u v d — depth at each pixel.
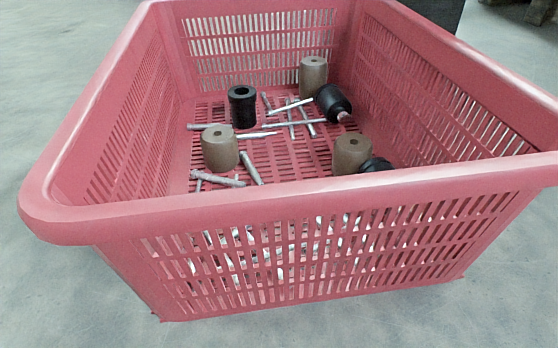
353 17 0.571
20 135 0.548
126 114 0.333
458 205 0.229
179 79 0.588
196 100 0.613
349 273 0.280
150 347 0.285
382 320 0.297
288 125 0.525
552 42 0.784
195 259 0.231
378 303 0.309
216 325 0.298
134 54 0.390
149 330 0.296
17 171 0.475
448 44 0.346
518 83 0.269
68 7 1.172
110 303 0.317
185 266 0.235
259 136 0.507
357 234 0.237
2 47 0.876
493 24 0.895
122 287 0.330
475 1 1.070
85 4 1.198
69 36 0.929
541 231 0.366
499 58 0.724
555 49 0.752
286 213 0.183
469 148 0.322
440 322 0.294
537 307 0.301
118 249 0.210
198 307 0.285
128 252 0.214
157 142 0.418
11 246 0.373
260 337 0.289
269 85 0.629
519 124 0.267
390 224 0.234
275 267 0.255
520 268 0.332
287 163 0.465
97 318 0.306
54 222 0.170
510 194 0.229
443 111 0.357
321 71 0.561
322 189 0.182
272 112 0.557
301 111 0.553
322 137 0.514
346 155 0.401
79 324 0.302
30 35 0.946
